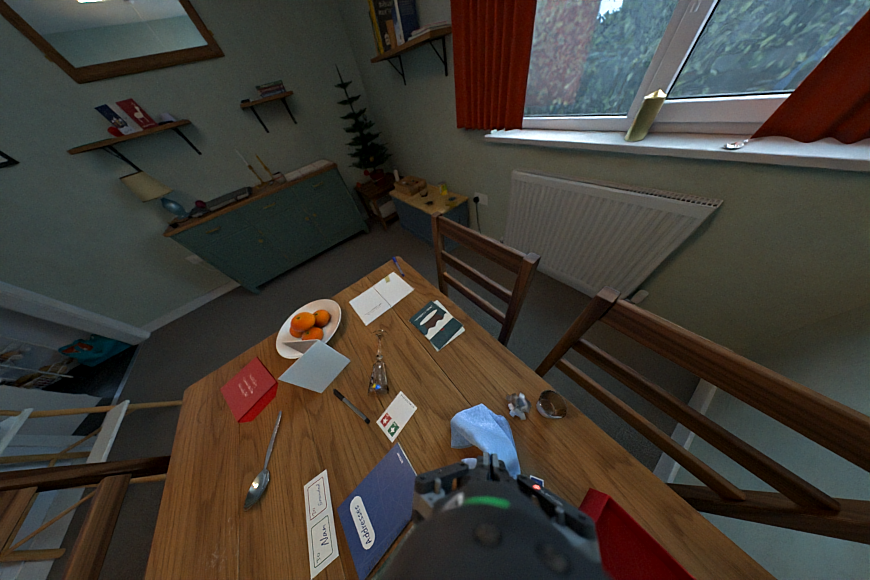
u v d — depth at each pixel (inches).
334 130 81.95
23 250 54.85
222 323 75.27
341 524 13.88
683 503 11.73
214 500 16.17
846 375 20.79
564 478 13.29
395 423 17.21
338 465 16.11
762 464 11.92
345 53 72.21
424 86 56.72
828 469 17.22
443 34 40.95
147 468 20.53
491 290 25.43
